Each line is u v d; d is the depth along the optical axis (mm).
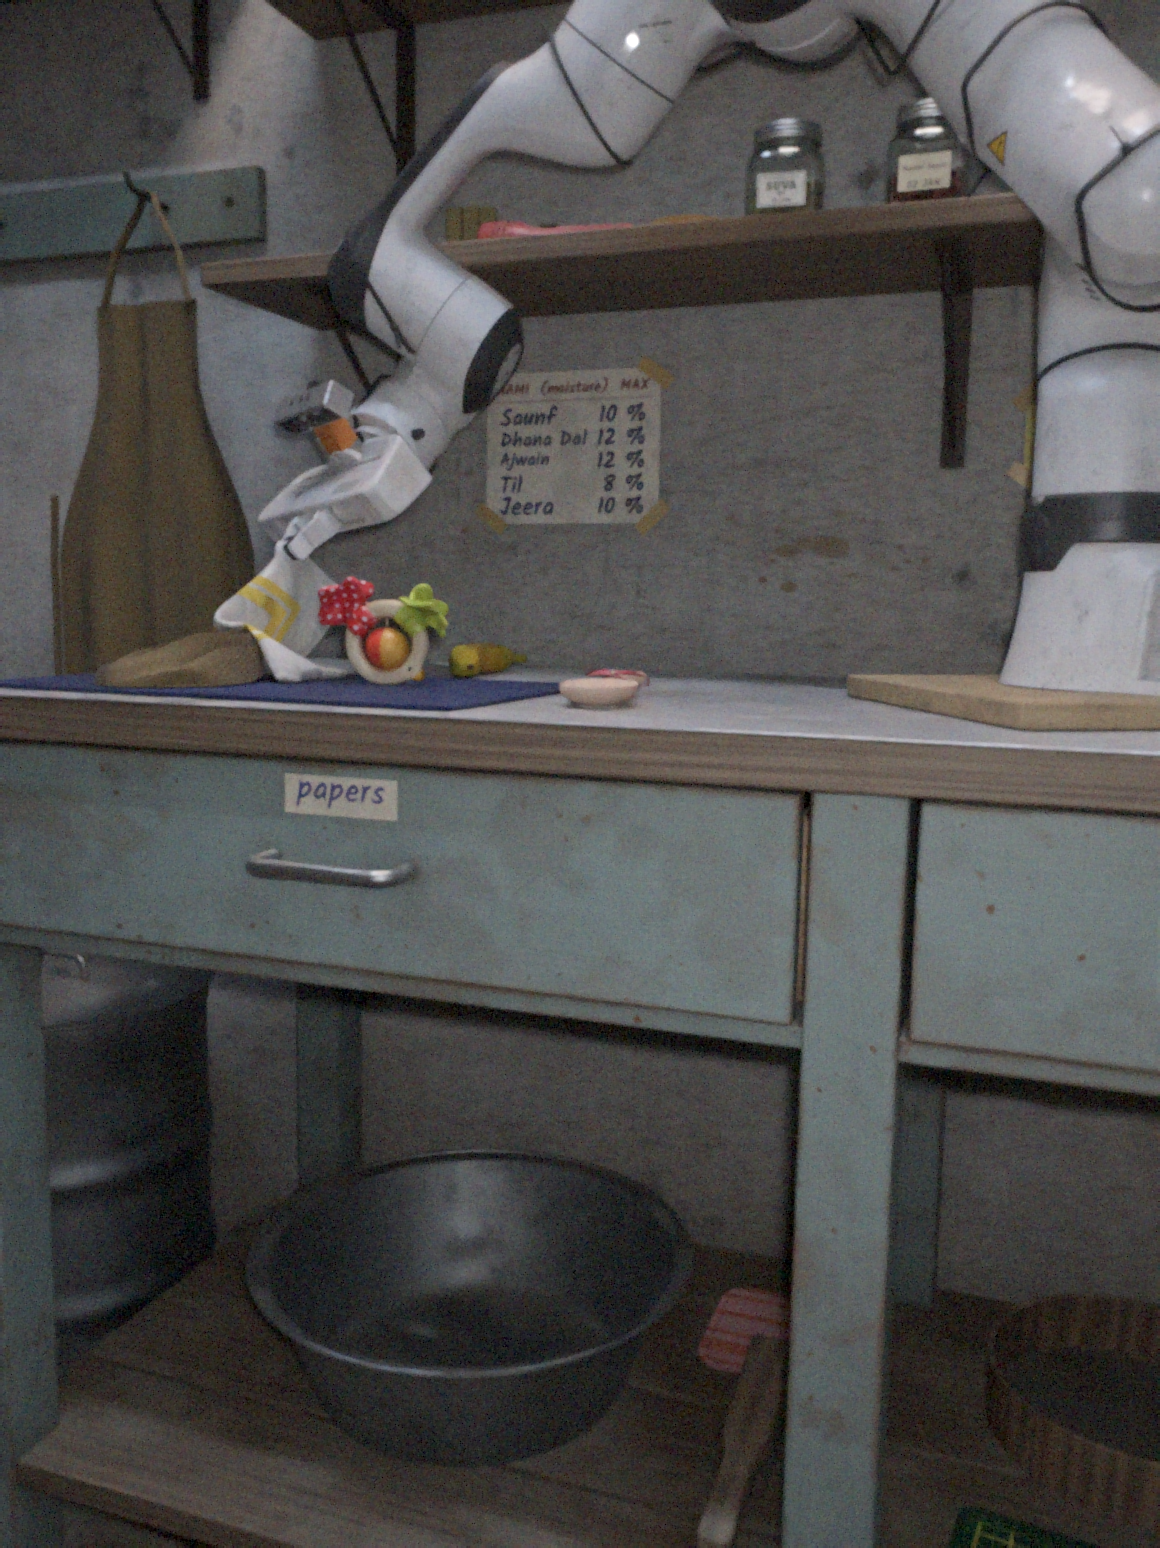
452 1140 1629
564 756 832
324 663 1487
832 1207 821
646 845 832
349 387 1555
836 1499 844
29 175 1678
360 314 1147
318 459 1581
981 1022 772
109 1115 1399
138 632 1637
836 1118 814
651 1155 1537
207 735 925
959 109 927
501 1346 1283
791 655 1410
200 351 1620
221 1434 1144
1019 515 1313
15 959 1070
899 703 985
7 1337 1087
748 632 1423
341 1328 1298
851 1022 803
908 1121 1352
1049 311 972
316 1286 1283
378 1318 1329
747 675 1381
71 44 1633
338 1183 1355
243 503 1625
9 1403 1094
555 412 1467
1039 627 941
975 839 761
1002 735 788
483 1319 1330
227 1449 1124
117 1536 1276
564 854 852
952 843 765
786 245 1150
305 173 1543
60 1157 1379
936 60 920
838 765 772
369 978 926
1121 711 821
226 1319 1325
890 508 1356
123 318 1572
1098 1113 1356
